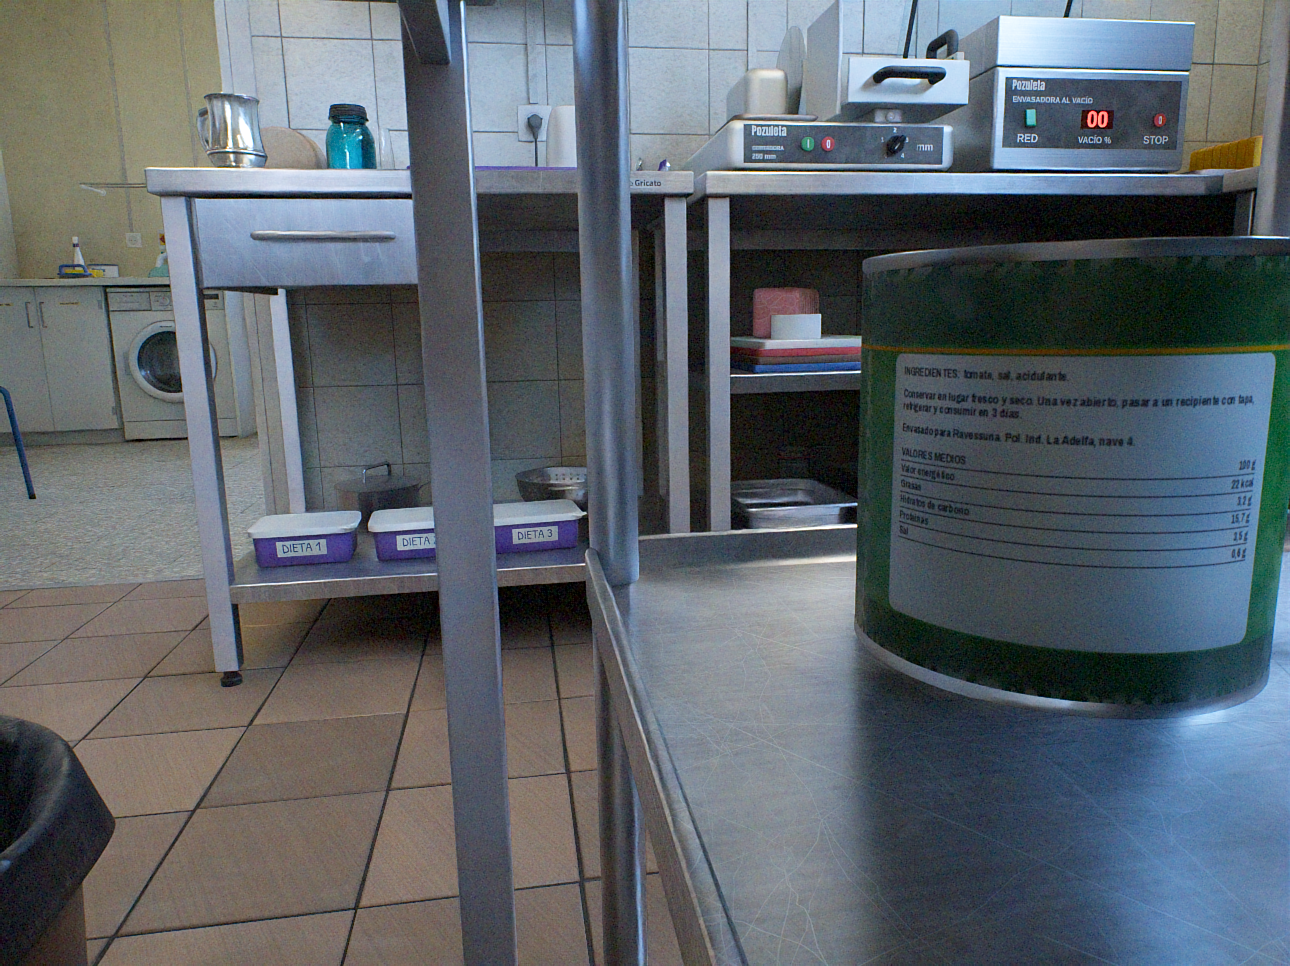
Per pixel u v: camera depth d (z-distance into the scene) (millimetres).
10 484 3708
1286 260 270
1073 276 268
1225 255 262
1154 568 278
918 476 311
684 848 192
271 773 1296
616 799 463
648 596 422
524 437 2302
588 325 421
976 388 289
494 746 644
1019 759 263
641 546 462
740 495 2124
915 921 194
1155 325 265
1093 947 186
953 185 1629
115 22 5080
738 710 299
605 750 460
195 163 5271
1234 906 197
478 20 2106
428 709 1502
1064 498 280
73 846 426
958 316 290
